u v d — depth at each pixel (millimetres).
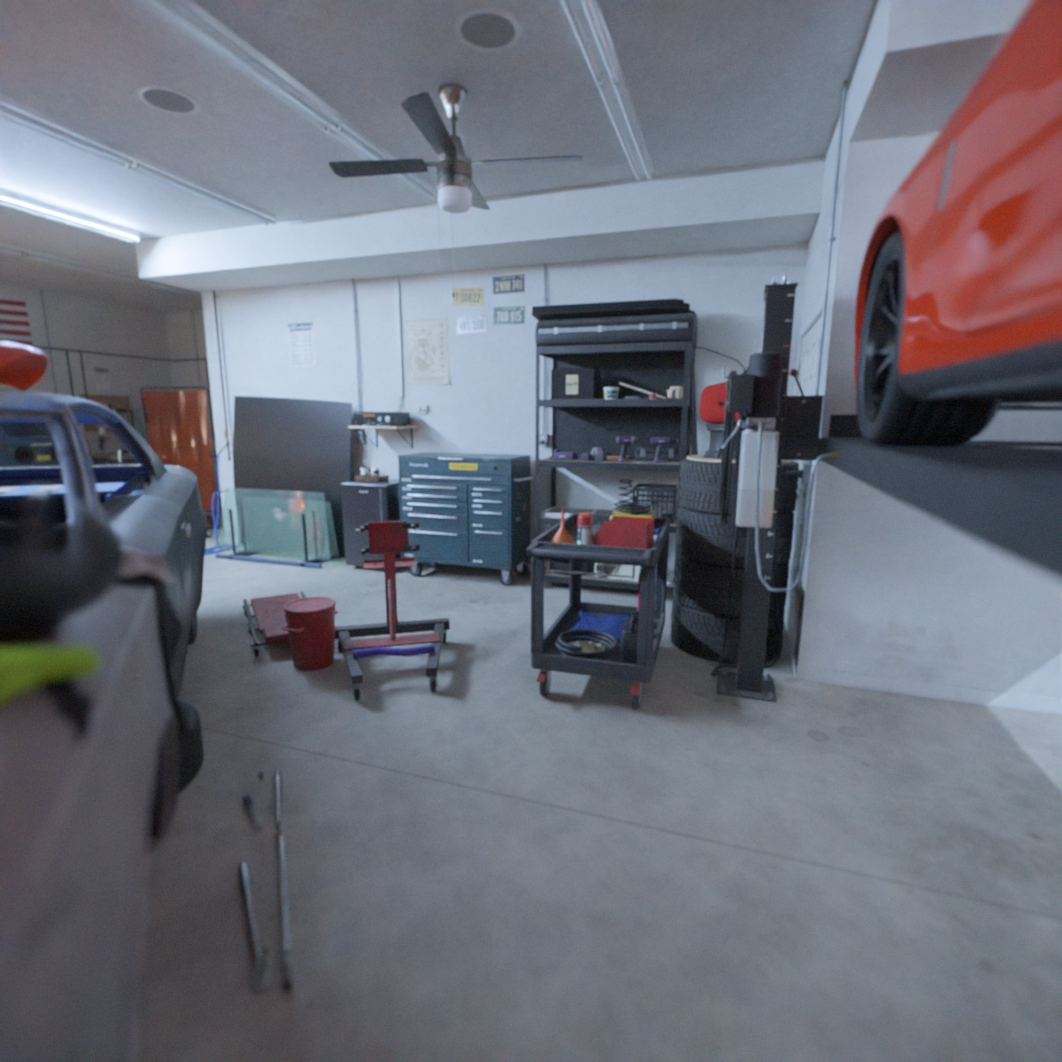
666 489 4655
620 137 3306
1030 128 1064
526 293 5157
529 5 2364
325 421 5898
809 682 3297
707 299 4700
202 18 2392
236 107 3156
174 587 1946
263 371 6198
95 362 8470
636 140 3341
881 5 2239
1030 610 2913
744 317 4638
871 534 3079
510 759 2543
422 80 2895
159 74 2854
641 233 4208
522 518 5238
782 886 1860
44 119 3220
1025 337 1022
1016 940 1671
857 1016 1456
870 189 2815
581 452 5235
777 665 3522
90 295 8128
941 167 1472
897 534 3041
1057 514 770
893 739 2715
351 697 3097
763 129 3371
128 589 1375
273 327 6060
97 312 8451
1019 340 1044
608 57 2580
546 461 4843
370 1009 1468
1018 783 2391
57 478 4129
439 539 5220
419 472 5515
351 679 3019
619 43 2602
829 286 3118
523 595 4883
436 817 2173
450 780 2394
